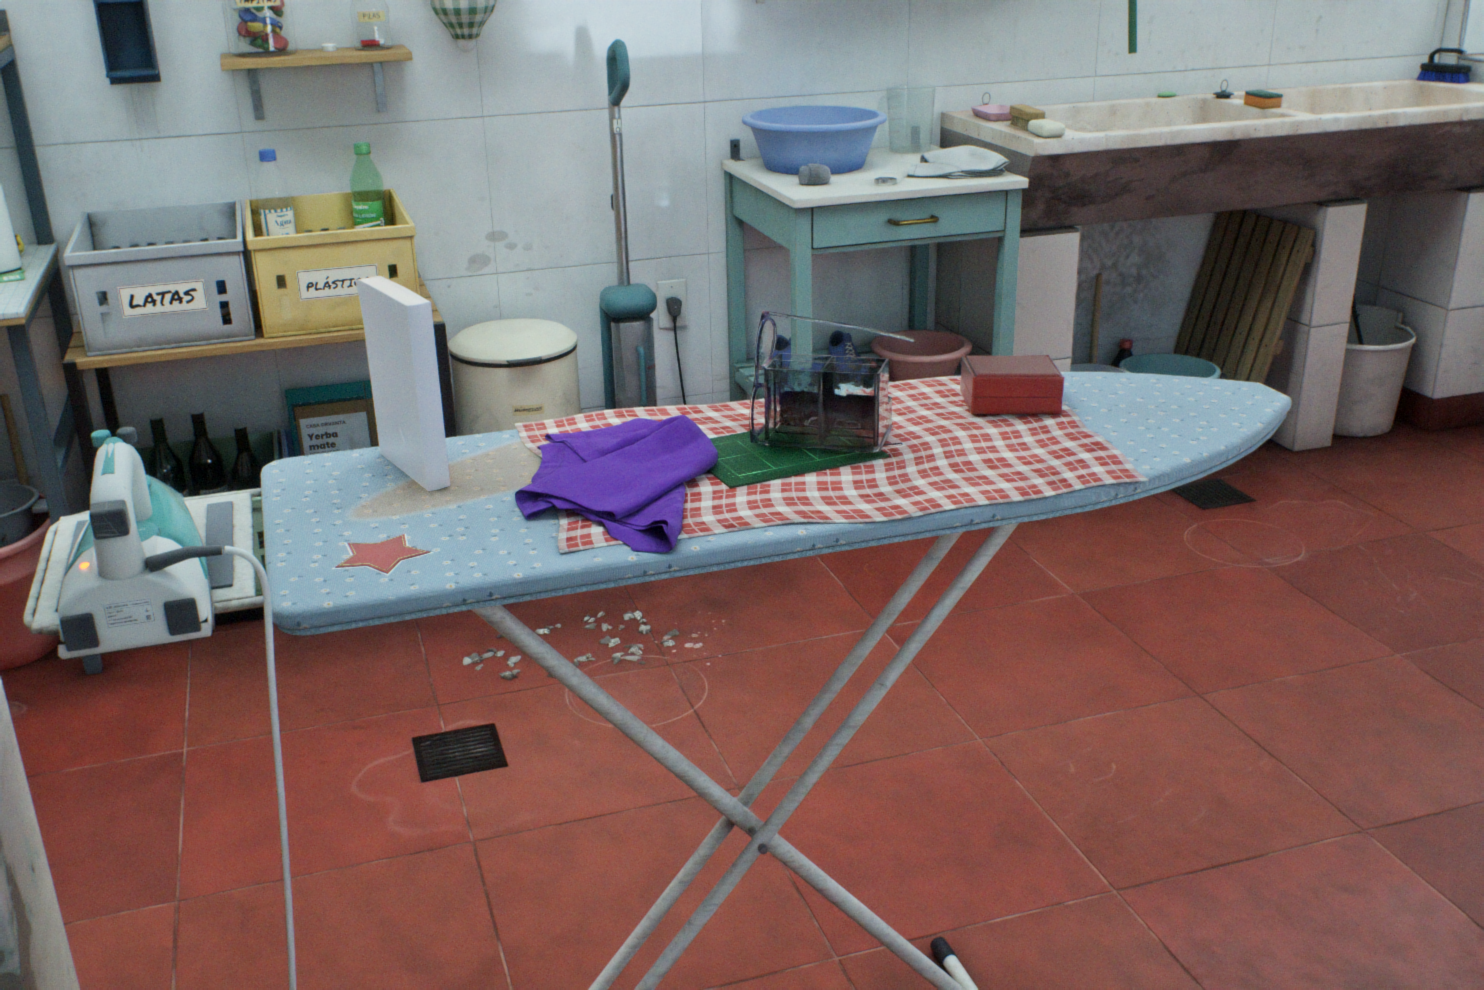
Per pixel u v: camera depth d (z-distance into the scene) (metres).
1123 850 2.283
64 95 3.004
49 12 2.940
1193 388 1.678
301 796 2.467
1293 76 3.883
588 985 2.028
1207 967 2.035
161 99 3.062
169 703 2.760
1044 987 2.005
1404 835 2.303
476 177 3.323
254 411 3.365
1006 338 3.323
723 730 2.631
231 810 2.433
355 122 3.198
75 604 1.124
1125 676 2.778
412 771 2.530
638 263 3.517
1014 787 2.447
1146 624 2.969
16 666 2.899
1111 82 3.725
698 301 3.601
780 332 3.700
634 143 3.405
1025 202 3.299
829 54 3.470
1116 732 2.597
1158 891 2.189
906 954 1.808
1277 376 3.849
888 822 2.364
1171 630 2.943
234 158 3.149
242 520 1.408
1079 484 1.417
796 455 1.498
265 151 3.060
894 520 1.355
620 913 2.168
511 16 3.216
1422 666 2.789
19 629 2.874
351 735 2.642
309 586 1.248
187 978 2.058
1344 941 2.078
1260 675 2.771
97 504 1.105
